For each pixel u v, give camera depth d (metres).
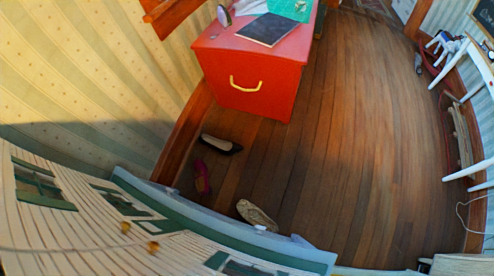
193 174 0.942
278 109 0.841
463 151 0.611
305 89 1.076
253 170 0.917
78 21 0.221
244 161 0.940
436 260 0.391
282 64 0.560
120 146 0.530
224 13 0.550
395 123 0.916
